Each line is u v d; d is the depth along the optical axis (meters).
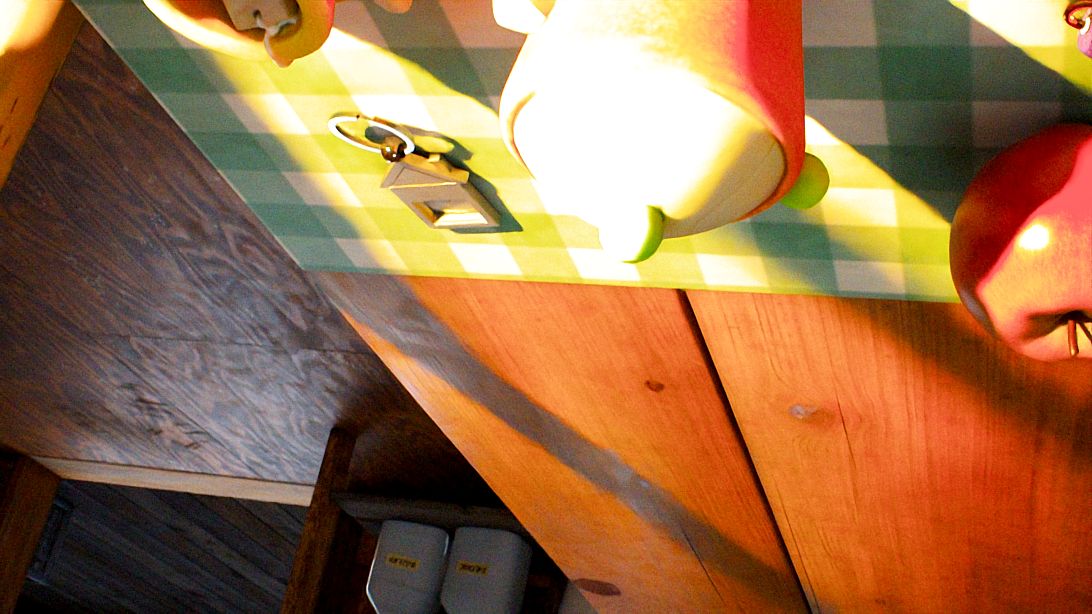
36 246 2.622
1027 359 0.562
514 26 0.341
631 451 0.746
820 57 0.413
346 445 3.227
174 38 0.472
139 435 3.586
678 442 0.720
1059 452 0.638
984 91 0.412
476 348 0.662
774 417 0.667
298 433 3.315
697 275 0.550
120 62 1.976
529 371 0.675
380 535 3.204
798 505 0.771
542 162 0.341
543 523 0.896
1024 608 0.858
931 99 0.420
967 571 0.816
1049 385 0.579
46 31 0.504
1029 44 0.389
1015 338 0.406
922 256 0.503
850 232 0.498
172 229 2.437
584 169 0.332
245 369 2.995
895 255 0.507
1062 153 0.388
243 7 0.387
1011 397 0.596
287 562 4.530
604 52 0.318
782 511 0.786
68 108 2.125
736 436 0.698
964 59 0.401
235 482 3.790
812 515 0.782
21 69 0.496
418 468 3.374
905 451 0.673
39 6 0.504
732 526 0.826
